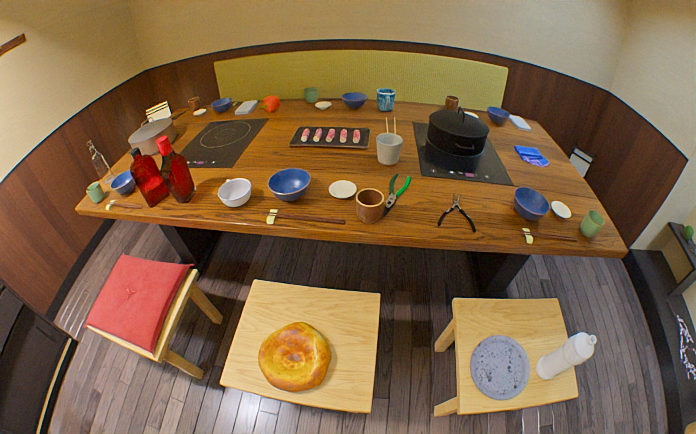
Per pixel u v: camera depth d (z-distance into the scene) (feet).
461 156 3.101
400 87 5.800
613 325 3.394
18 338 2.060
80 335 3.587
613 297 3.802
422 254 4.951
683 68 1.748
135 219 2.645
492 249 2.215
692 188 2.523
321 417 3.085
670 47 1.891
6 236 2.571
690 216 2.908
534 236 2.183
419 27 4.838
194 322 4.053
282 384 2.198
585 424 2.351
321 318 2.824
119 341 2.485
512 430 2.648
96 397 2.824
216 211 2.543
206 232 5.019
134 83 5.712
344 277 4.673
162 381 3.275
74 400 2.648
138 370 3.337
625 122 4.087
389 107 3.936
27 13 1.661
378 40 5.213
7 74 1.869
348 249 5.099
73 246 4.472
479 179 2.782
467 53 5.043
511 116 3.963
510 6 3.963
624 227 4.383
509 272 3.725
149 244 5.291
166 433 2.698
